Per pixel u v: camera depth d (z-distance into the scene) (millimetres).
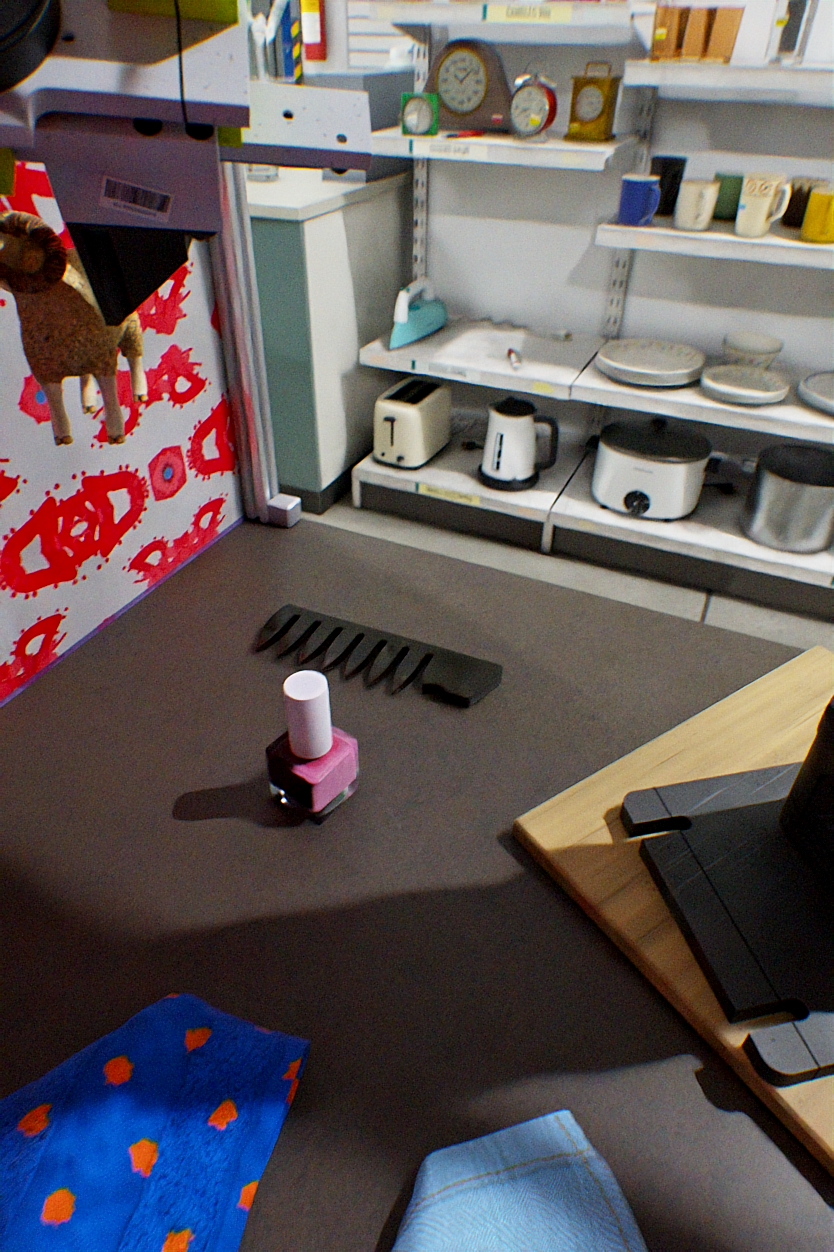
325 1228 252
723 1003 296
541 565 2216
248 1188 253
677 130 1960
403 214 2379
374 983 316
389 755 414
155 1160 250
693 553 2048
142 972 319
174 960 323
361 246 2203
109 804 386
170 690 452
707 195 1699
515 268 2309
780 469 2105
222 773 403
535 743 422
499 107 1918
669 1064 292
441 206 2300
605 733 428
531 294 2331
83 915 339
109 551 484
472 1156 260
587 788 382
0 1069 289
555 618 510
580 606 521
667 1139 273
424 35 2053
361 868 359
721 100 1890
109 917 338
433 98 1854
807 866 336
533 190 2173
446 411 2386
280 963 322
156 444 496
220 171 219
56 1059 292
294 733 358
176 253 231
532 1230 240
